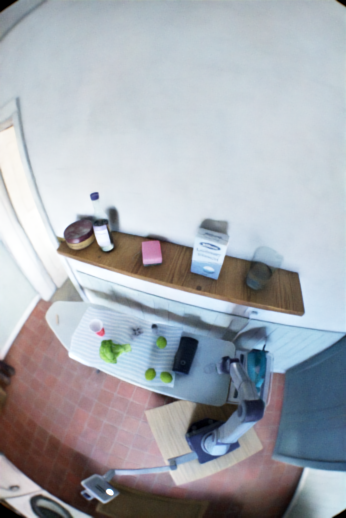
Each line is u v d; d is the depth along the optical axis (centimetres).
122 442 103.4
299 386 112.0
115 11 14.9
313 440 57.2
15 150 104.0
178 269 63.4
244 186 49.6
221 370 67.1
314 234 51.4
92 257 65.7
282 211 50.6
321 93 22.9
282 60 20.9
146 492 64.0
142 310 123.4
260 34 17.0
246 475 75.2
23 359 141.8
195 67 29.3
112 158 54.0
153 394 141.3
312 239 52.9
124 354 89.6
